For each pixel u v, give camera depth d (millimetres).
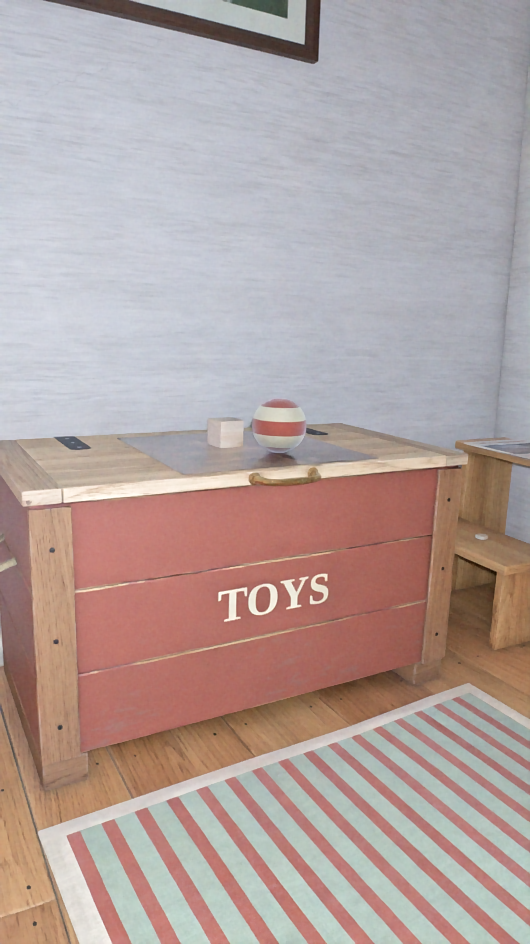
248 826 961
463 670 1441
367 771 1092
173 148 1372
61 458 1137
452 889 859
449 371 1848
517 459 1638
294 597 1180
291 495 1135
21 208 1260
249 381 1561
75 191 1299
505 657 1503
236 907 823
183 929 790
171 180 1383
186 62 1350
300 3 1427
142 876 866
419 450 1314
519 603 1541
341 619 1243
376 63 1556
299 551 1166
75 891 839
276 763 1106
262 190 1482
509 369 1911
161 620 1064
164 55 1327
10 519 1104
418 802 1022
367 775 1082
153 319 1423
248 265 1502
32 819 978
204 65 1369
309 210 1547
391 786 1057
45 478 990
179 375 1476
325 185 1554
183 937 779
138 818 970
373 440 1415
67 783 1041
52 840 922
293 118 1484
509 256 1873
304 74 1476
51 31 1222
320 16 1468
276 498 1122
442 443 1887
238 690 1162
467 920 812
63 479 988
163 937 778
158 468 1081
